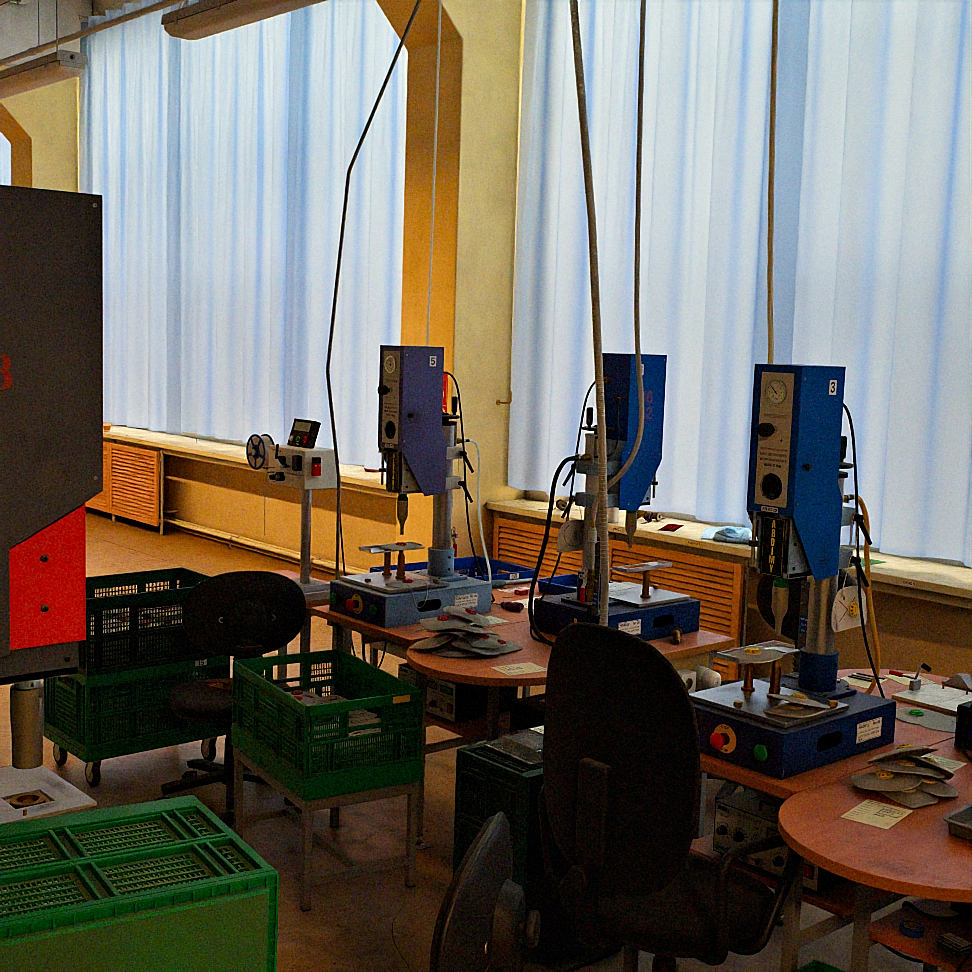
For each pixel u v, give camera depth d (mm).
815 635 3327
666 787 2820
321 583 5098
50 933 1357
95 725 4808
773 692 3235
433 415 4580
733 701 3204
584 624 2951
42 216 1810
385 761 3990
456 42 7093
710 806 4898
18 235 1791
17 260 1794
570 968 3581
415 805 4067
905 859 2570
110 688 4831
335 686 4523
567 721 3018
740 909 3031
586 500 4329
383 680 4233
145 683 4925
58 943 1359
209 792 4869
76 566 1912
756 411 3166
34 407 1832
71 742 4885
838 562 3250
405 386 4484
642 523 6853
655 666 2804
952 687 3892
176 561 9586
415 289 7480
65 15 11652
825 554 3208
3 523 1821
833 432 3173
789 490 3105
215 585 4422
